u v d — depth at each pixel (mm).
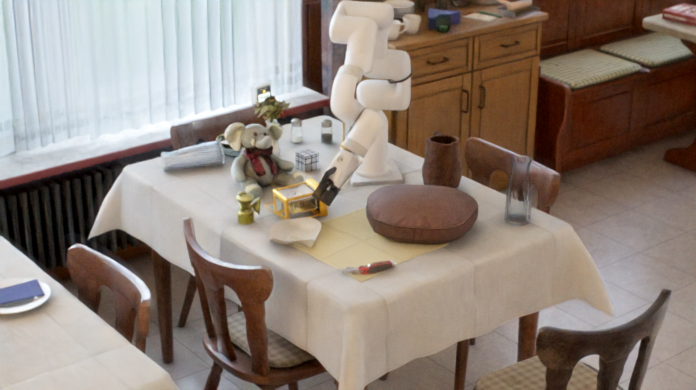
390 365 3468
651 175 6214
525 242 3717
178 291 5012
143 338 3253
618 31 6778
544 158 6144
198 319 4803
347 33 3748
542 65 6212
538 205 4123
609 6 6665
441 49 5378
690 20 5947
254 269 3376
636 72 6261
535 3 6285
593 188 6049
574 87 5972
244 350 3676
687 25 5954
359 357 3331
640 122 6455
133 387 2948
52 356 3072
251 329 3503
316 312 3460
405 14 5546
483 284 3629
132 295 3348
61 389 2934
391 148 4408
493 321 3704
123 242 5002
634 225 5660
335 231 3766
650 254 5385
